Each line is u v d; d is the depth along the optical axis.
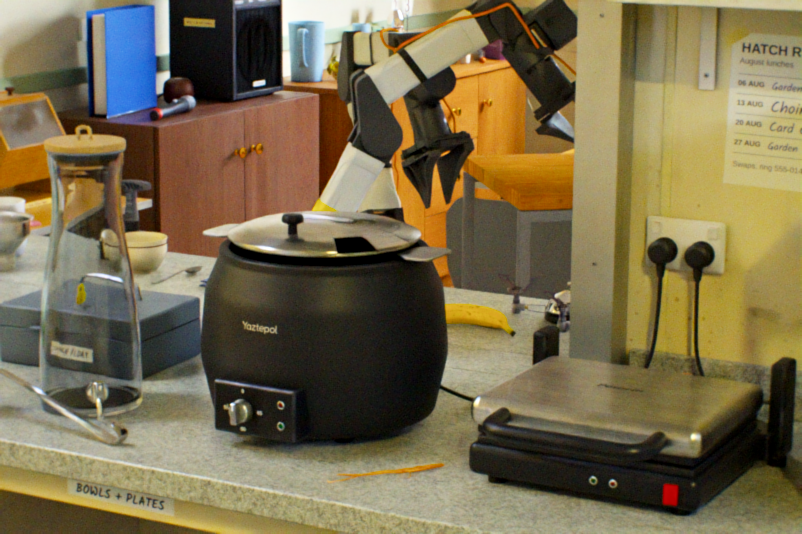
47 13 5.911
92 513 3.160
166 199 5.747
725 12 2.642
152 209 5.738
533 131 8.482
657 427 2.278
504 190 4.052
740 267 2.699
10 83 5.768
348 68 3.363
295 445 2.557
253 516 2.450
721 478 2.334
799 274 2.660
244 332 2.514
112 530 3.213
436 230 7.262
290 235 2.538
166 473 2.452
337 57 7.454
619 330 2.770
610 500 2.353
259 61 6.324
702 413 2.319
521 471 2.369
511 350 3.045
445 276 7.440
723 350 2.733
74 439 2.575
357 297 2.490
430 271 2.589
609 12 2.659
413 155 3.137
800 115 2.617
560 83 2.943
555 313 3.207
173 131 5.741
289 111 6.296
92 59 5.838
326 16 7.349
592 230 2.731
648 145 2.731
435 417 2.687
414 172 3.159
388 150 2.923
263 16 6.297
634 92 2.727
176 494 2.451
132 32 5.908
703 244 2.695
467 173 4.391
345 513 2.334
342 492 2.374
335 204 2.950
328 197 2.947
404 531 2.298
